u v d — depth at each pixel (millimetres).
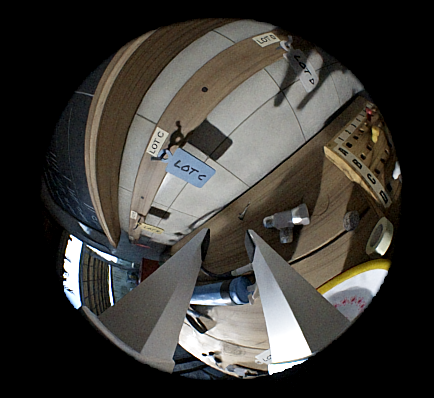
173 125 126
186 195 273
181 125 128
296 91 99
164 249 614
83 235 410
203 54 54
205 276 267
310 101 108
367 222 50
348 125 70
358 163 64
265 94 115
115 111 55
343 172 104
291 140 186
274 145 196
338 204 106
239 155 209
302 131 167
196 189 263
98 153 68
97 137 51
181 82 89
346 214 86
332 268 77
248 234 89
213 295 154
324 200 129
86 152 51
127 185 209
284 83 91
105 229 187
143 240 478
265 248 61
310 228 135
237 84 90
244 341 84
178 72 74
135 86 51
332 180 123
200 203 305
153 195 222
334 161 117
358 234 61
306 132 168
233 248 242
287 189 196
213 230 325
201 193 276
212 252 289
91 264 1255
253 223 230
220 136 173
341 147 91
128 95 54
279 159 225
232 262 226
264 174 256
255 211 239
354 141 66
